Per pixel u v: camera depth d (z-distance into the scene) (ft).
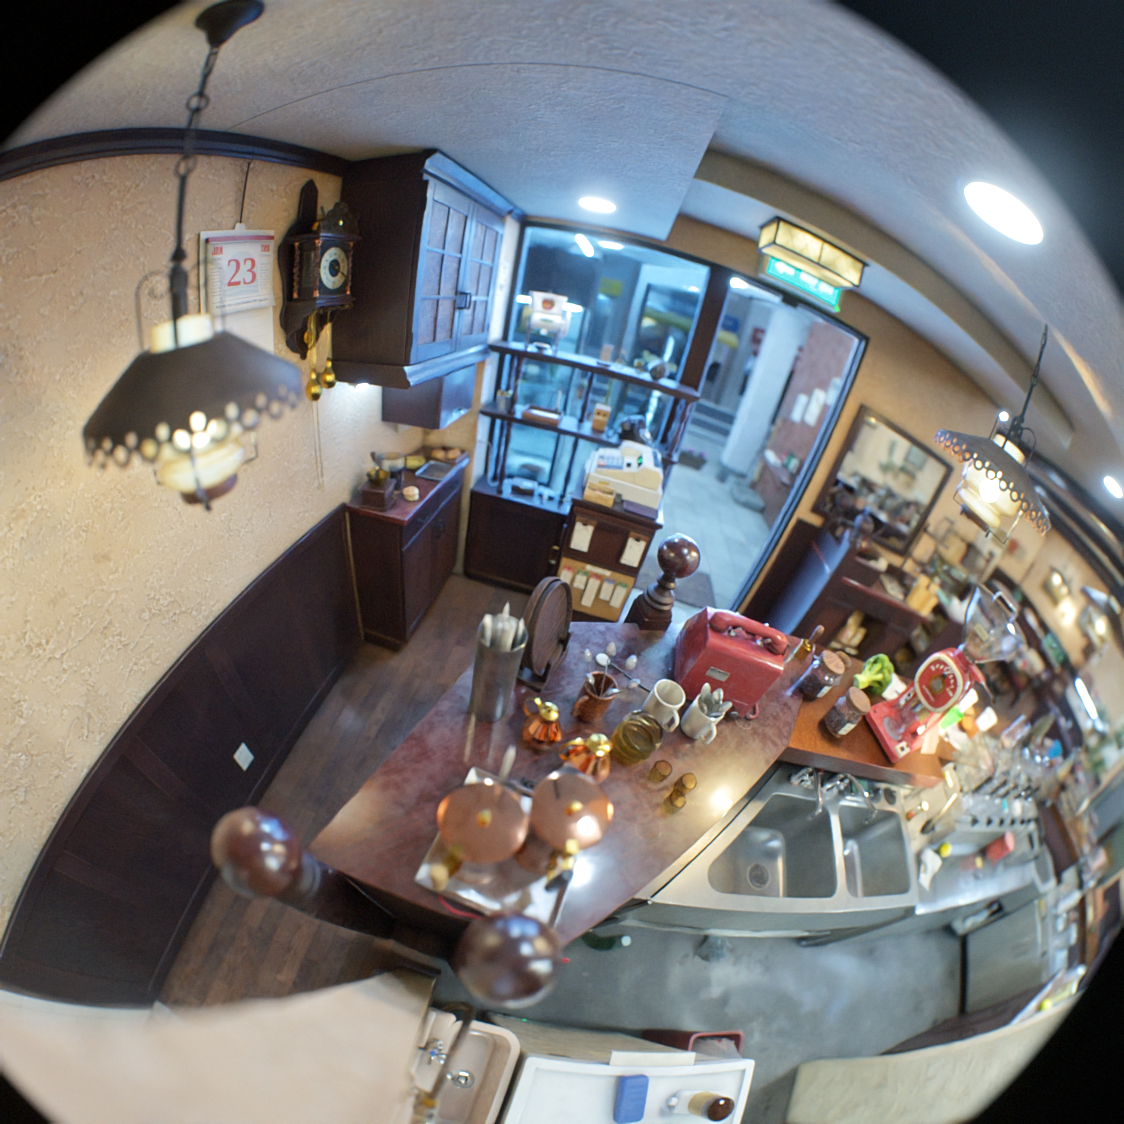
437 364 4.555
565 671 3.409
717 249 4.502
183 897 3.289
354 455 5.403
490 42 0.632
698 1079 1.386
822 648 4.187
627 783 2.715
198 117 0.408
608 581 6.526
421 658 7.537
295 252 2.665
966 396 3.929
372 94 1.112
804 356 12.818
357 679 6.953
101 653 2.241
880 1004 2.808
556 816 1.795
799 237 2.913
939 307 2.343
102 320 1.351
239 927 3.603
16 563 1.333
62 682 1.852
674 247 4.717
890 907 2.356
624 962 4.114
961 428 4.361
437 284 3.778
